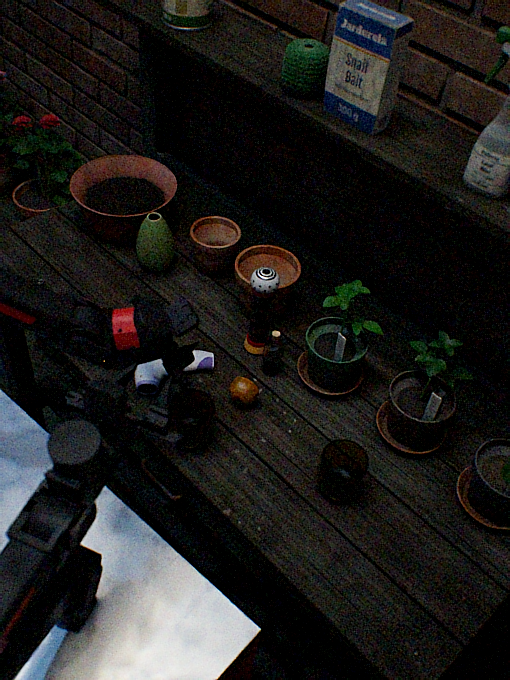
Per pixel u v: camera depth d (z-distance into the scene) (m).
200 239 1.526
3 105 2.169
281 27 1.306
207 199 1.616
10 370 1.787
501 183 0.958
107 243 1.575
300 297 1.507
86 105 1.952
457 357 1.297
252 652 1.062
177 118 1.666
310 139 1.381
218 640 1.002
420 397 1.232
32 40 2.001
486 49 1.030
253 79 1.164
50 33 1.906
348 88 1.055
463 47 1.054
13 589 0.764
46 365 2.384
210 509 1.238
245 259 1.425
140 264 1.540
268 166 1.511
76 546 0.834
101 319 1.030
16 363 1.769
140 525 1.113
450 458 1.253
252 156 1.537
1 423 1.223
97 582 0.957
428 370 1.124
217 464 1.207
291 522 1.143
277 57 1.225
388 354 1.411
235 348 1.393
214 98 1.544
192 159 1.704
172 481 1.313
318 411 1.302
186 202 1.687
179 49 1.252
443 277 1.304
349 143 1.065
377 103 1.033
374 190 1.322
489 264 1.218
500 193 0.970
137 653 0.981
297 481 1.196
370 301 1.382
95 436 0.819
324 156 1.375
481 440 1.285
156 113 1.607
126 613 1.017
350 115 1.079
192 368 1.325
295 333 1.433
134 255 1.558
